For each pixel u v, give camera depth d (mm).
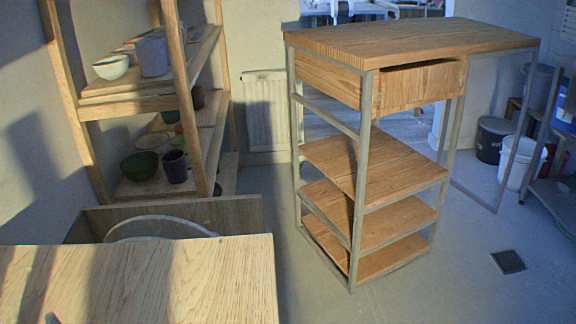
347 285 1468
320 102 3279
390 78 993
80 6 986
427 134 2649
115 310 429
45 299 437
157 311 429
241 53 2001
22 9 688
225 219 1020
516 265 1482
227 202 988
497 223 1747
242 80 1985
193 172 1054
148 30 1701
